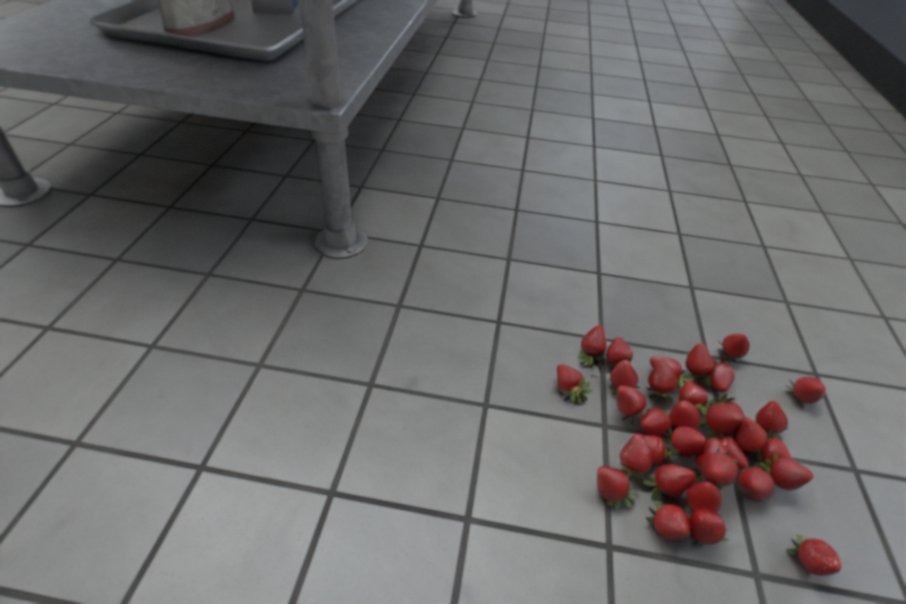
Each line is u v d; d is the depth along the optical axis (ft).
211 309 2.629
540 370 2.480
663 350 2.620
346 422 2.214
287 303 2.691
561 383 2.331
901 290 3.077
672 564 1.881
